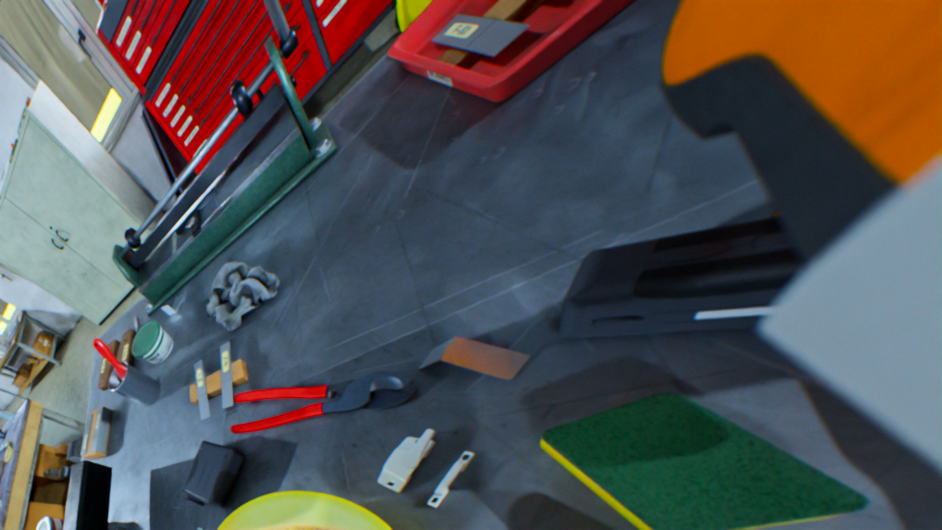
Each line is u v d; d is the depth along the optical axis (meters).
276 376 0.490
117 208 2.298
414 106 0.435
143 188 2.678
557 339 0.267
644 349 0.232
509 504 0.262
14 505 1.726
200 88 1.527
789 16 0.062
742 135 0.067
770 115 0.060
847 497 0.156
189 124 1.655
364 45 1.527
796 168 0.052
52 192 2.230
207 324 0.675
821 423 0.178
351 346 0.409
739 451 0.181
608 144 0.276
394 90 0.468
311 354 0.452
